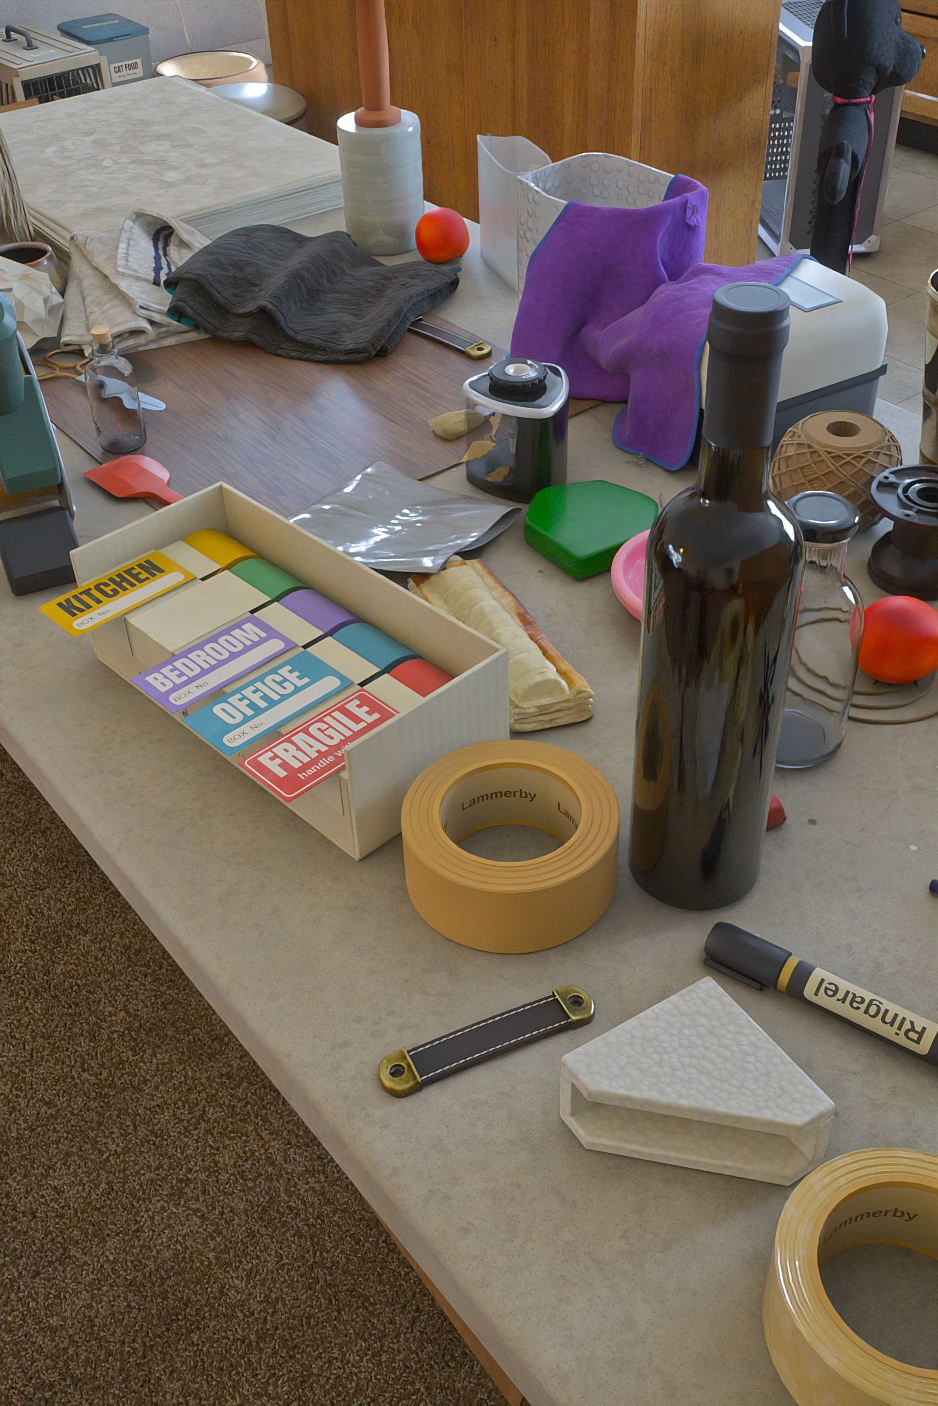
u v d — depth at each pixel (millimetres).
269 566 899
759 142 2501
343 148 1401
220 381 1236
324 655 820
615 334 1116
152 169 1589
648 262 1119
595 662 907
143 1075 1561
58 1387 1291
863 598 950
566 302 1155
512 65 2472
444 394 1201
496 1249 594
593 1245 594
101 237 1370
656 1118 630
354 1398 1275
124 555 905
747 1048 613
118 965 1680
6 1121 1520
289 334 1268
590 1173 620
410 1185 619
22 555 975
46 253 1365
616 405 1179
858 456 967
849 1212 567
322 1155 1471
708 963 703
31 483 956
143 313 1274
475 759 766
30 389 930
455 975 710
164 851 787
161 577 888
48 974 1674
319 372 1242
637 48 2220
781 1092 595
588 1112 634
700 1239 594
